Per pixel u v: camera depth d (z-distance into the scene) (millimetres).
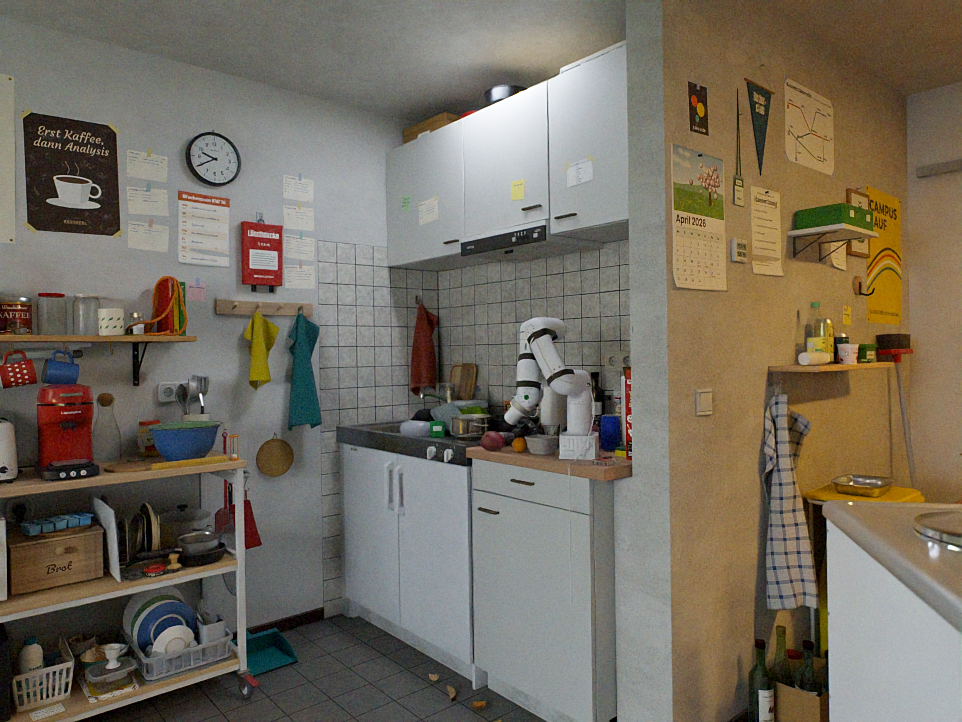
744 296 2189
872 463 2896
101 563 2222
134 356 2594
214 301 2798
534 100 2542
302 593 3045
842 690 1354
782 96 2374
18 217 2359
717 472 2072
